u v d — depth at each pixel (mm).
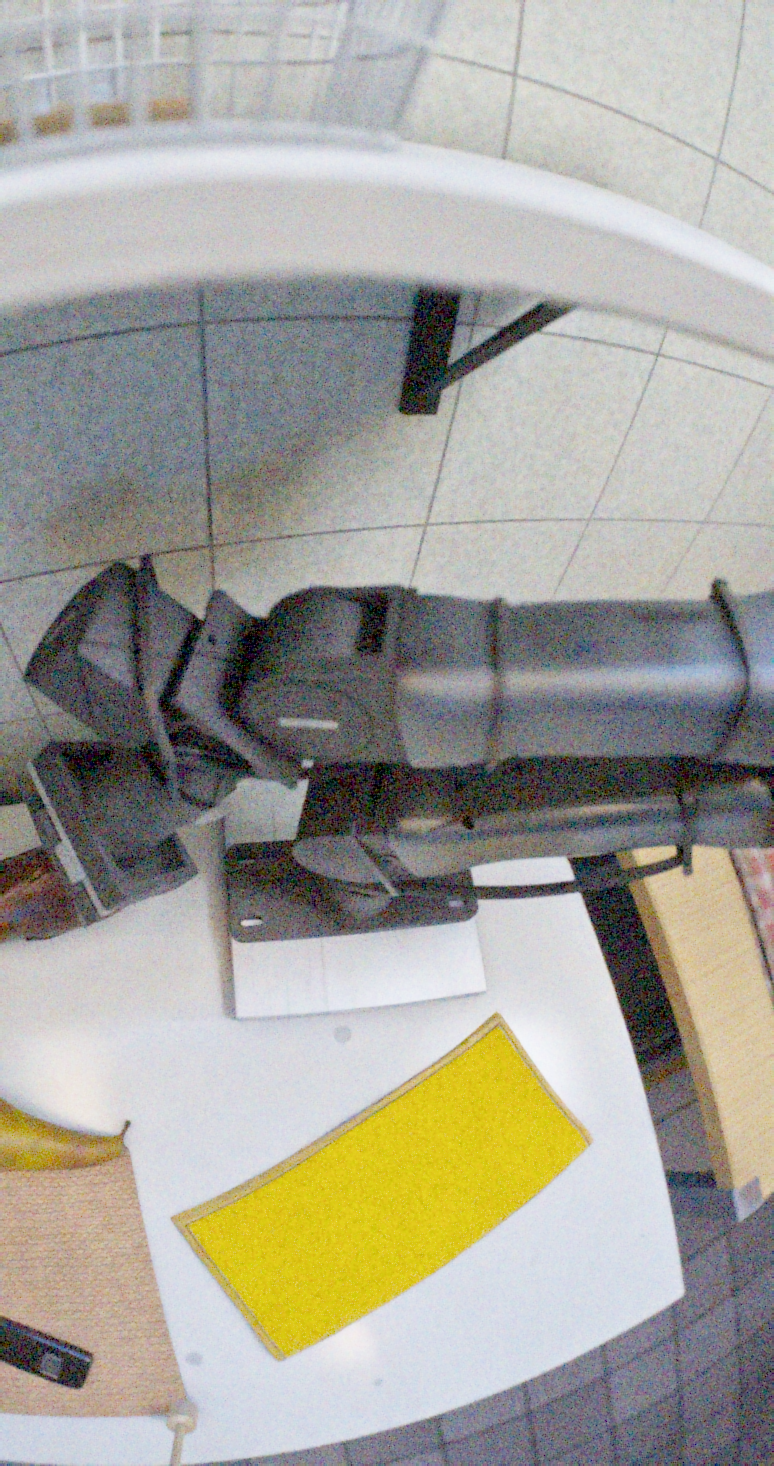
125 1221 329
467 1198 331
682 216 196
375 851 323
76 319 240
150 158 68
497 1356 258
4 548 347
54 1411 236
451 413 321
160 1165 356
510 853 291
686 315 90
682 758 228
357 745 256
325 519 380
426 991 407
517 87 148
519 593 476
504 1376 246
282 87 155
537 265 84
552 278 86
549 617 207
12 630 407
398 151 102
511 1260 303
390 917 428
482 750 225
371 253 82
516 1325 271
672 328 96
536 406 320
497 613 214
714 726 175
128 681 253
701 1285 730
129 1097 382
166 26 124
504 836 280
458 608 223
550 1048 391
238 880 445
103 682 253
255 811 486
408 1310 289
